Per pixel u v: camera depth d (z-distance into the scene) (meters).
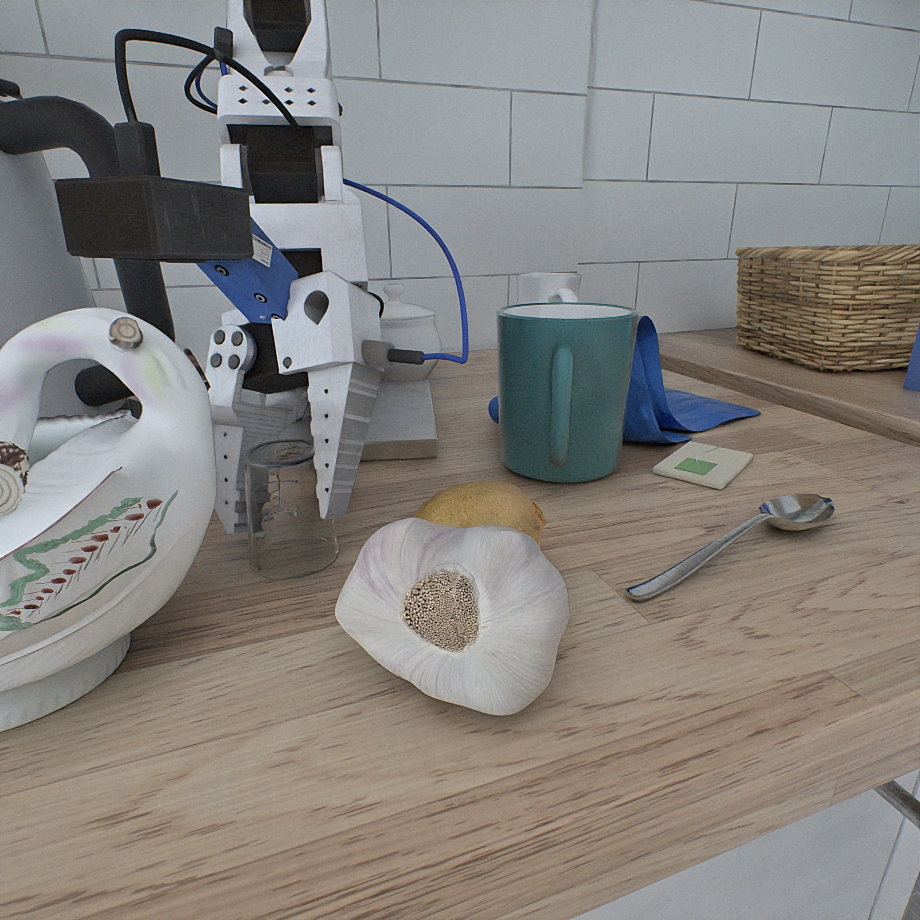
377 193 0.280
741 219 0.839
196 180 0.593
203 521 0.181
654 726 0.176
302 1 0.323
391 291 0.555
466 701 0.170
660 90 0.736
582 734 0.174
